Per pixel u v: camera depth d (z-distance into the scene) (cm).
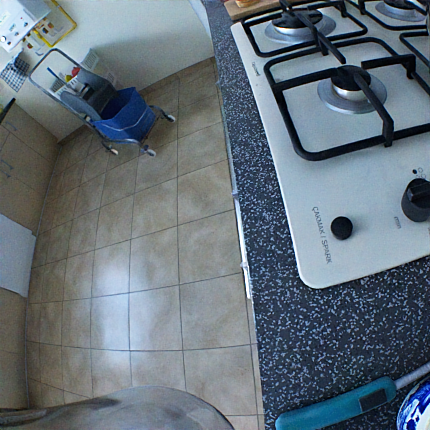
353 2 36.9
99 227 178.5
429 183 18.2
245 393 97.7
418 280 19.2
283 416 17.4
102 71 200.6
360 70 27.7
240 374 102.6
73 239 187.1
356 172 25.6
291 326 22.9
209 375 107.5
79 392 128.7
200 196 151.9
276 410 19.7
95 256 168.4
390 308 19.5
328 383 19.1
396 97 26.7
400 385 14.4
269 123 33.1
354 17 34.5
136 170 186.4
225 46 48.2
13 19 108.1
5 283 163.8
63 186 228.2
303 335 22.1
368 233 22.6
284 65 37.2
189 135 178.4
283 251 26.3
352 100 29.4
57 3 127.3
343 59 27.7
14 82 174.3
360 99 28.9
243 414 93.3
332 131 28.8
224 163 154.9
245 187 31.4
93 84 164.6
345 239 23.4
